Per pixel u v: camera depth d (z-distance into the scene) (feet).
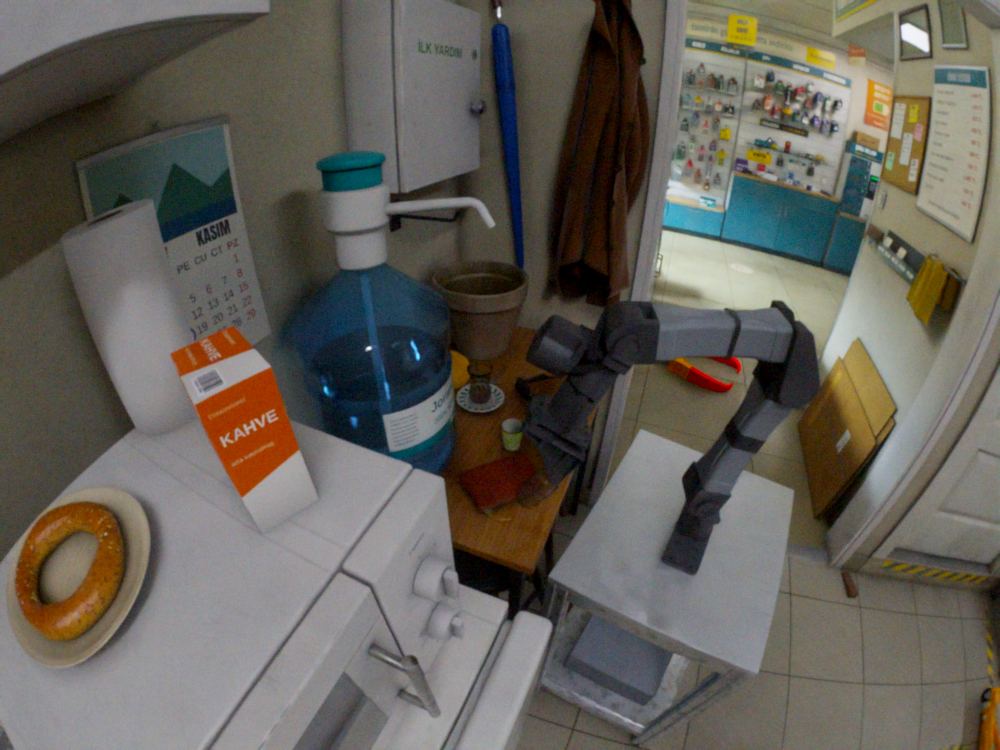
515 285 3.878
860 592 4.244
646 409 7.257
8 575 0.629
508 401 3.424
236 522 1.014
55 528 0.788
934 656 3.182
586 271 3.592
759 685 3.546
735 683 1.920
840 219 13.072
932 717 2.492
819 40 10.377
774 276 13.133
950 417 3.005
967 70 1.855
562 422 1.978
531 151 3.454
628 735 3.298
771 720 3.205
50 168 0.880
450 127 2.681
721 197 15.642
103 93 0.878
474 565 3.333
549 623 1.713
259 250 2.055
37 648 0.526
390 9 1.826
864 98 10.855
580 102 2.665
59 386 1.177
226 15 0.629
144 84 1.117
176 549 0.920
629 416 7.096
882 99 10.459
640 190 3.311
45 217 0.941
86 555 0.819
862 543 4.253
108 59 0.547
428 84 2.297
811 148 12.994
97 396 1.366
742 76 12.601
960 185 2.736
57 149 0.875
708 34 12.184
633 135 2.810
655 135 2.987
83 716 0.481
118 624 0.664
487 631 1.659
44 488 1.131
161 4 0.459
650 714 3.079
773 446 6.513
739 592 2.186
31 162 0.780
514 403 3.405
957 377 2.830
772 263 14.277
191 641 0.734
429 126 2.459
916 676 3.073
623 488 2.850
